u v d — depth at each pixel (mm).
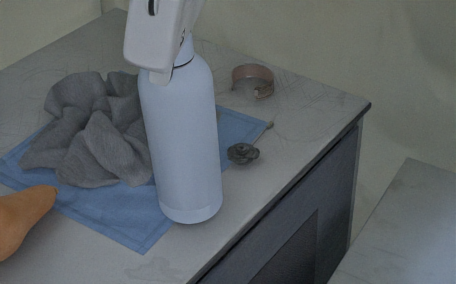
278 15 955
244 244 665
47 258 629
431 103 860
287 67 1011
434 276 666
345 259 691
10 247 601
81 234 651
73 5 1177
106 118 748
